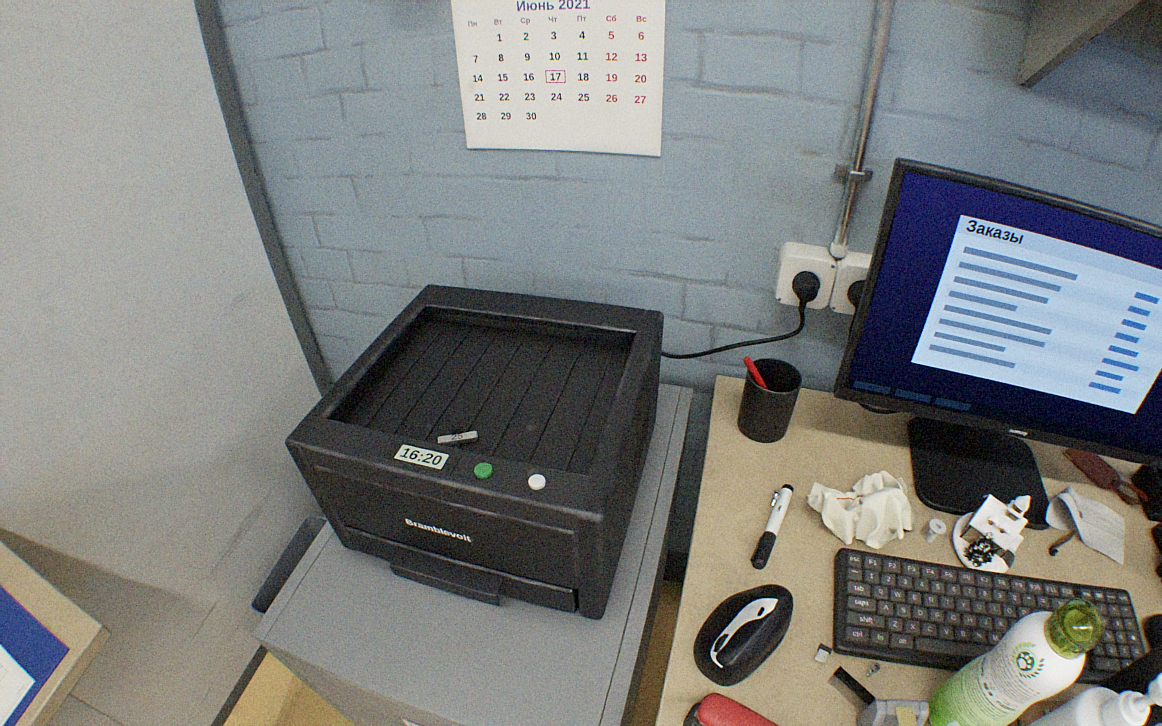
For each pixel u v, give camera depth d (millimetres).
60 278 566
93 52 524
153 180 685
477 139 773
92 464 652
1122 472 667
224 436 927
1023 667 325
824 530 646
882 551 613
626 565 667
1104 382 515
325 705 1126
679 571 1363
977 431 712
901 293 568
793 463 737
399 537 608
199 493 876
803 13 550
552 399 640
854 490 673
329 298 1080
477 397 646
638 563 669
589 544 500
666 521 718
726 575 606
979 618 505
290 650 568
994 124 552
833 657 515
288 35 725
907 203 511
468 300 768
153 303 733
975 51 507
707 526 662
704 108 663
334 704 736
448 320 771
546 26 641
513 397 644
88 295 615
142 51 598
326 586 641
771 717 472
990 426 611
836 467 726
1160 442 515
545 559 541
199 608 882
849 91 593
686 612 572
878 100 588
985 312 538
